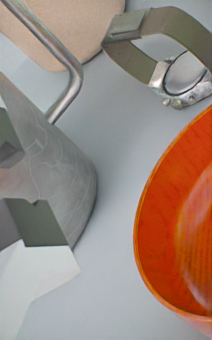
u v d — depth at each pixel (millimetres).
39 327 412
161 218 360
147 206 355
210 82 419
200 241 359
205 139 368
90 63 532
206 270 347
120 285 390
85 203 431
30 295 120
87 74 527
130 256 397
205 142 368
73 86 424
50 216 141
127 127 462
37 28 399
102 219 429
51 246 136
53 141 422
